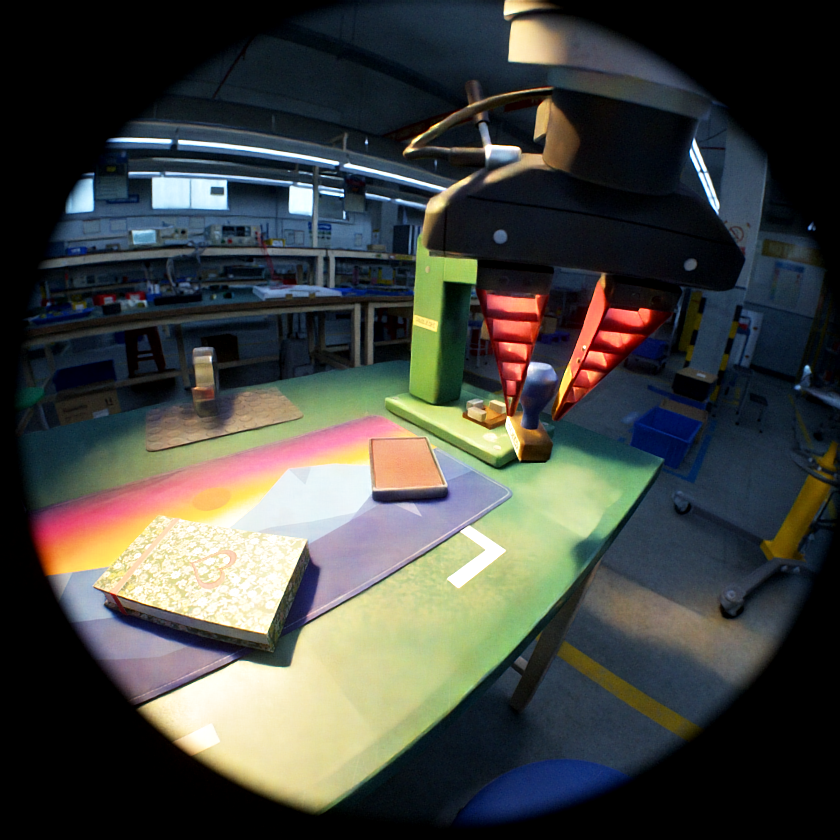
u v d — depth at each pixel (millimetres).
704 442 2323
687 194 116
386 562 265
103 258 1713
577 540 302
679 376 2540
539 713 736
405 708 165
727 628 923
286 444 423
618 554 1285
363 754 139
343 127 3718
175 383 2685
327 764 132
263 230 6898
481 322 3699
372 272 6658
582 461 440
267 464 378
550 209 129
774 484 1789
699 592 1083
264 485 342
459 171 5114
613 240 134
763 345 5133
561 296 7228
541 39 78
